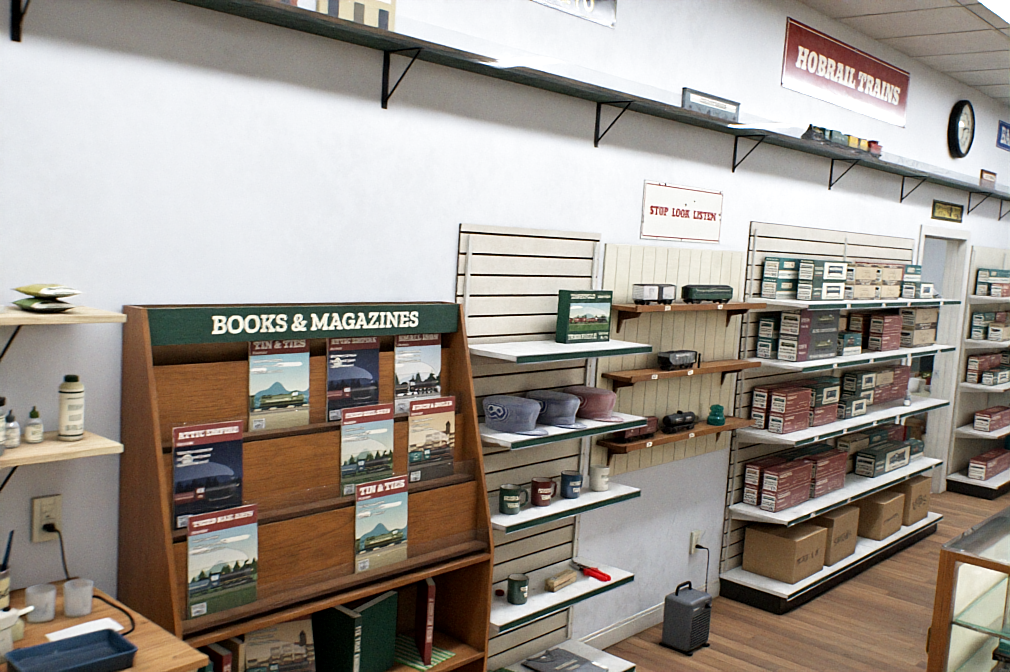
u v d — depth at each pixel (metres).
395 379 3.241
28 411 2.439
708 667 4.371
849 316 6.150
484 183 3.564
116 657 2.051
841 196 5.883
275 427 2.896
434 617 3.540
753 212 5.094
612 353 3.753
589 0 3.882
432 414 3.278
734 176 4.904
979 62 6.457
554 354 3.486
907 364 7.020
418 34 3.245
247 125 2.806
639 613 4.707
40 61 2.362
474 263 3.554
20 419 2.427
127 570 2.623
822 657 4.558
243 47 2.767
